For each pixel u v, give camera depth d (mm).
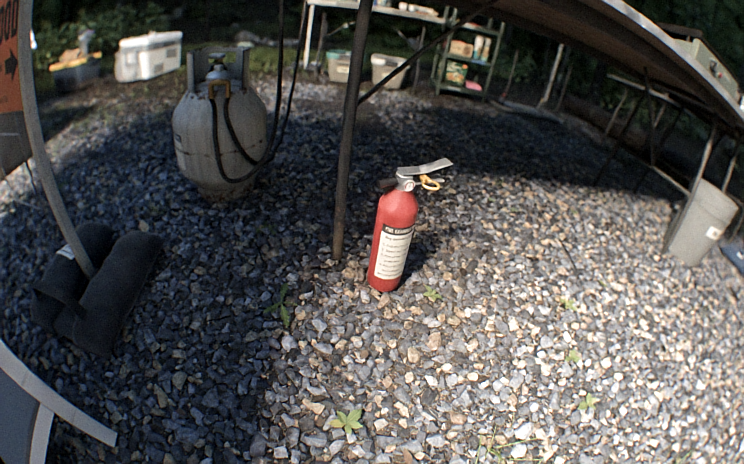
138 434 219
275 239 726
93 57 1616
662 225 1300
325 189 983
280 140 943
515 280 776
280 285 610
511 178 1391
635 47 535
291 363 460
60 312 270
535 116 2927
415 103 2330
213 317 489
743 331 579
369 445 350
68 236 315
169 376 341
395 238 569
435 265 775
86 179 691
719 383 404
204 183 715
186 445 251
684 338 591
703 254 908
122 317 356
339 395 425
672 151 2356
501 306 683
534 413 428
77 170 699
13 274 249
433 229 914
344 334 543
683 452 264
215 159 686
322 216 870
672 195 1873
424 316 620
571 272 842
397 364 502
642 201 1541
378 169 1181
